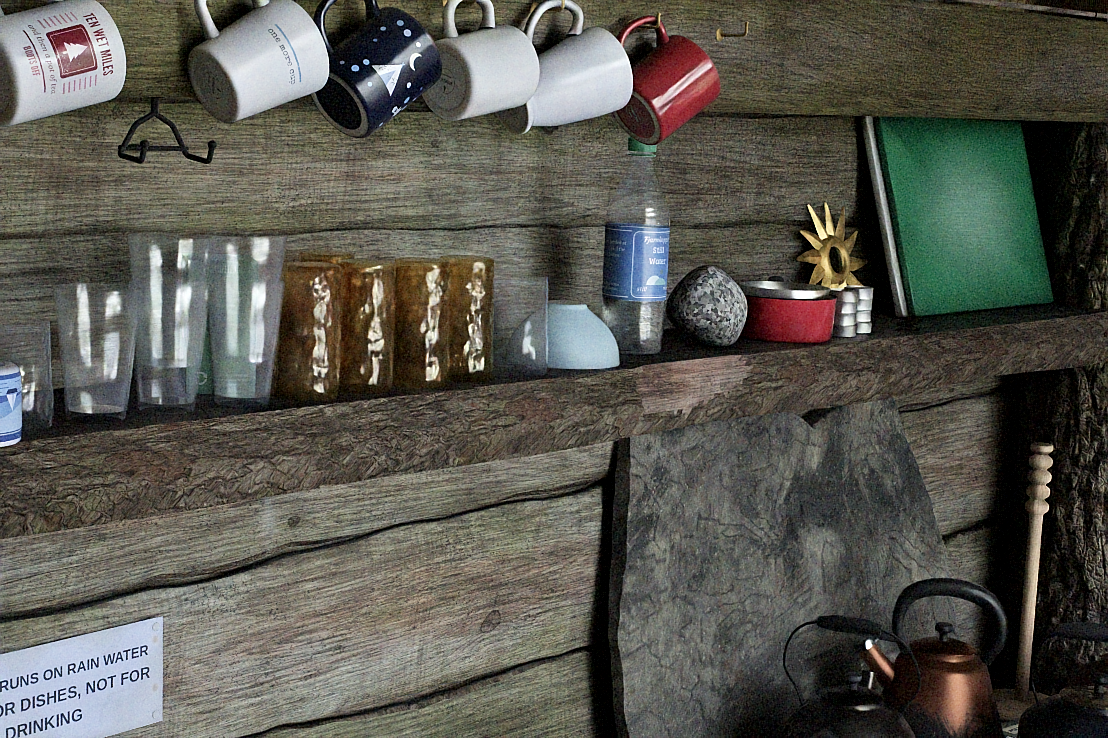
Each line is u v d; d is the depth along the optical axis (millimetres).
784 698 2718
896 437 2946
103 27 1475
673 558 2518
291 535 2074
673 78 2028
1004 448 3300
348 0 1764
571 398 2052
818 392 2431
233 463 1709
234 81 1590
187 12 1628
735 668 2620
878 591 2910
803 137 2723
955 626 3087
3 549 1795
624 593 2449
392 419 1854
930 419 3112
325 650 2129
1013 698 3123
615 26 2057
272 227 2002
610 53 1931
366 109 1700
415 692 2266
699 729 2574
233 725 2044
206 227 1937
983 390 3227
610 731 2546
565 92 1909
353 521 2141
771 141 2662
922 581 2689
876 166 2807
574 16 1955
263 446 1732
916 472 2982
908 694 2662
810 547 2752
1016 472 3293
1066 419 3149
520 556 2366
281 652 2079
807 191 2741
